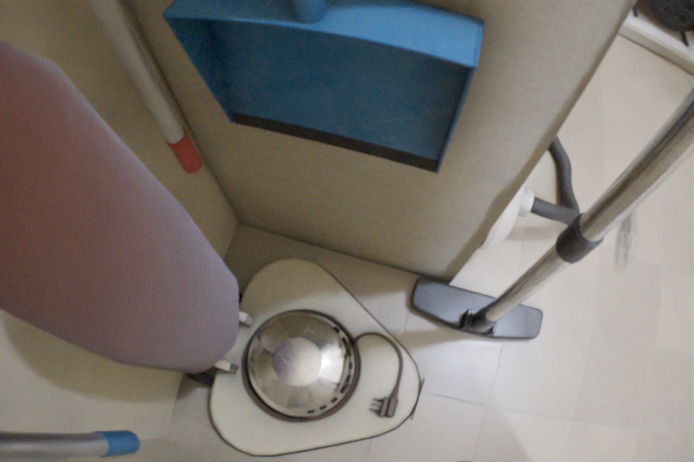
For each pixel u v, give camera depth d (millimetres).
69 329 225
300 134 482
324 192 675
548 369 833
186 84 496
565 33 279
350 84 387
